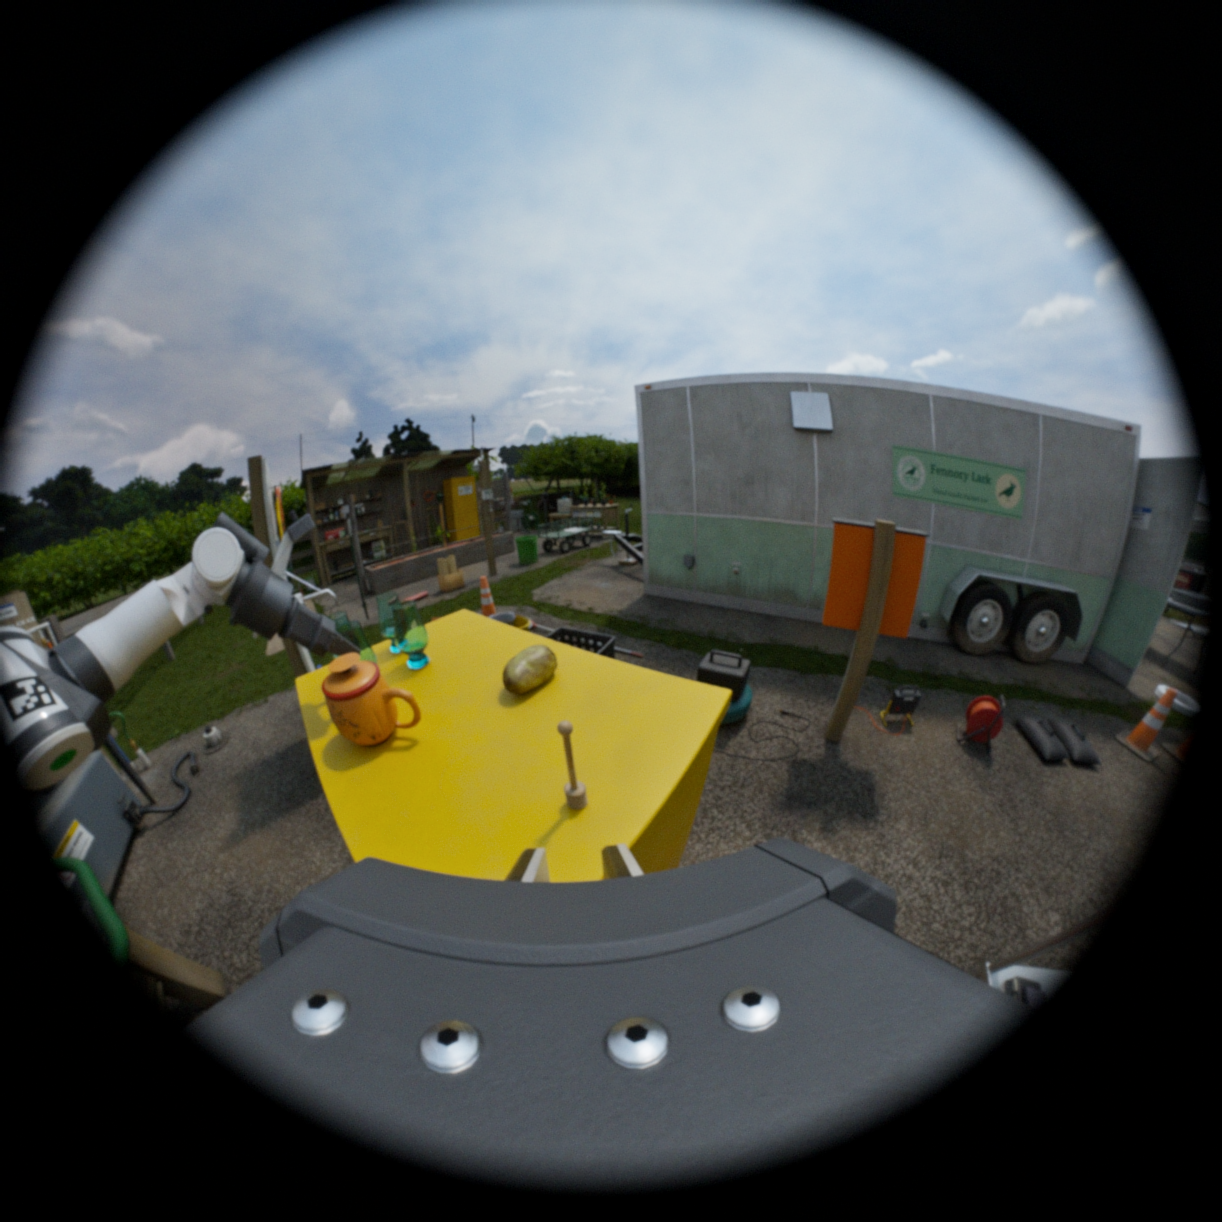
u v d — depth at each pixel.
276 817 0.738
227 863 0.394
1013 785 0.459
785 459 2.473
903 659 1.773
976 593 1.396
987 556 1.377
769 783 1.162
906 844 0.574
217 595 0.192
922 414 1.501
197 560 0.155
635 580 4.285
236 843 0.500
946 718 1.066
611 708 0.408
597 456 9.630
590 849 0.210
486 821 0.234
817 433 2.208
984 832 0.397
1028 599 1.056
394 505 6.664
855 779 1.002
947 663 1.521
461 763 0.307
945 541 1.662
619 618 3.172
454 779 0.282
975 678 1.228
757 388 2.394
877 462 1.934
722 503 2.969
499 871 0.182
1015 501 1.074
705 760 0.391
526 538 5.659
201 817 0.492
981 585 1.374
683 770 0.294
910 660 1.730
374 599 4.102
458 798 0.257
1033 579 1.034
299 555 5.073
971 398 1.120
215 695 1.420
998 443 1.067
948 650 1.665
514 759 0.320
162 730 0.787
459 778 0.285
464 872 0.175
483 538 6.297
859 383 1.785
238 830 0.562
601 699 0.428
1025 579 1.068
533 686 0.438
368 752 0.297
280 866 0.527
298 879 0.518
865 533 1.098
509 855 0.200
